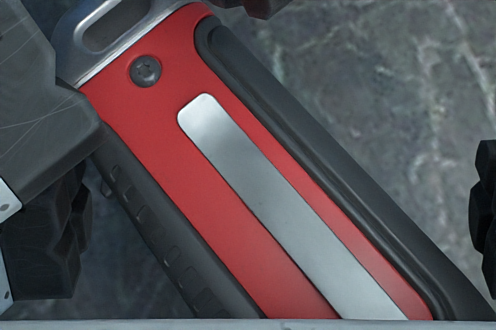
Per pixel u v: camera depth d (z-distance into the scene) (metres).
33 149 0.067
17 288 0.114
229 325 0.073
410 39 0.288
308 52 0.287
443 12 0.289
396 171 0.280
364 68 0.286
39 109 0.066
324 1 0.290
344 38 0.288
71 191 0.117
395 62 0.286
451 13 0.289
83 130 0.069
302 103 0.284
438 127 0.282
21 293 0.115
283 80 0.285
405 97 0.284
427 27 0.288
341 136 0.282
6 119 0.065
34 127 0.067
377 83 0.285
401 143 0.281
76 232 0.121
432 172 0.279
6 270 0.113
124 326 0.074
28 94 0.066
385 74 0.286
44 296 0.115
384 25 0.289
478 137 0.281
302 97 0.284
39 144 0.067
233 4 0.085
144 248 0.276
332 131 0.282
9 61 0.064
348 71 0.286
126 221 0.277
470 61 0.286
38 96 0.066
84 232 0.123
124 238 0.276
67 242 0.115
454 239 0.276
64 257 0.112
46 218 0.108
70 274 0.114
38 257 0.111
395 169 0.280
